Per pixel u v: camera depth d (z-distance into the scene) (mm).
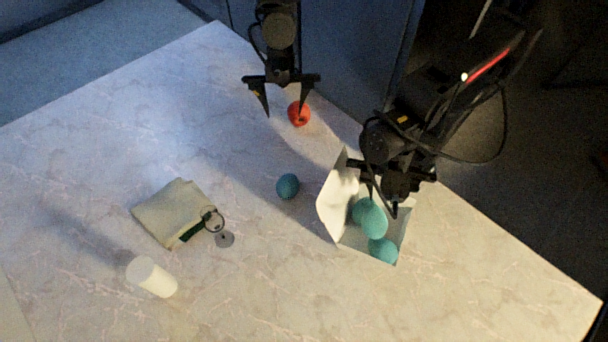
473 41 529
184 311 693
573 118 1936
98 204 829
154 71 1095
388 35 1326
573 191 1671
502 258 752
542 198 1650
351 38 1485
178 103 1016
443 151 1808
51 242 775
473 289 716
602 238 1536
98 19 2476
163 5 2575
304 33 1708
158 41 2332
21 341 625
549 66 2182
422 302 701
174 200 813
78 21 2463
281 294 711
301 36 1743
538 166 1754
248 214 813
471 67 498
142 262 612
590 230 1557
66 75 2144
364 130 492
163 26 2428
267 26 577
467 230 789
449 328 674
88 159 903
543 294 710
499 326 676
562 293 711
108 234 786
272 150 919
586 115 1948
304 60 1856
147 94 1038
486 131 1884
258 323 680
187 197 818
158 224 780
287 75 606
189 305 699
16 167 890
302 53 1829
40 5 2325
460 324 678
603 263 1473
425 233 785
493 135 1868
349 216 796
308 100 1022
